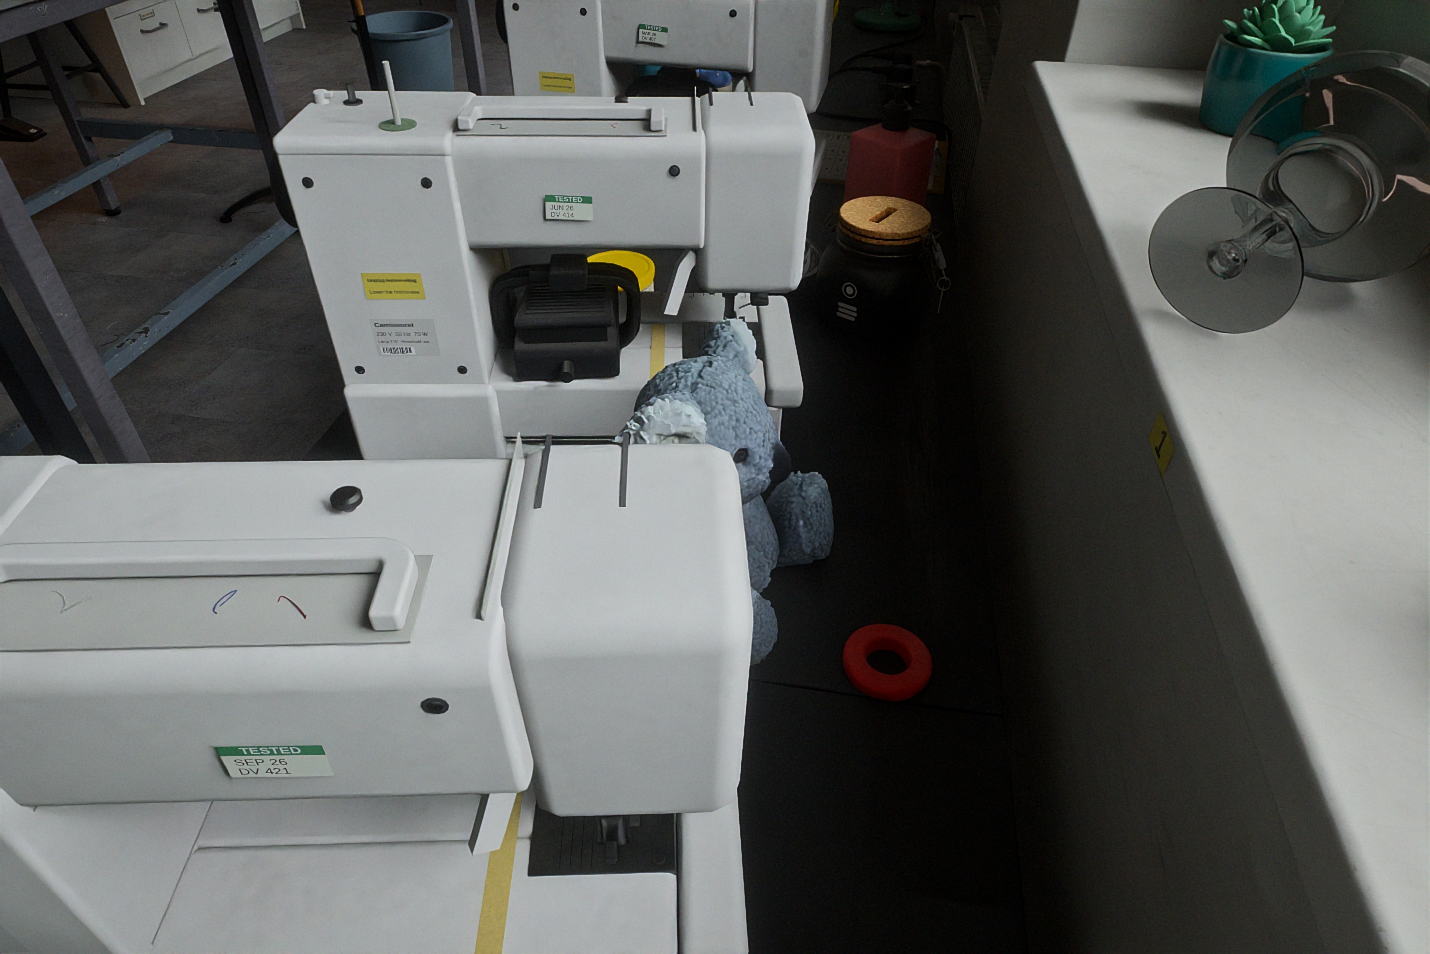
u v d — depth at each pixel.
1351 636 0.301
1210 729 0.391
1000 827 0.534
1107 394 0.591
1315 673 0.288
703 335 0.799
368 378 0.732
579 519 0.312
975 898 0.501
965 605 0.671
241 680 0.272
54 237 2.833
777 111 0.660
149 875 0.391
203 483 0.329
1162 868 0.422
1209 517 0.351
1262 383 0.420
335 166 0.620
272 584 0.290
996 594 0.856
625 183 0.640
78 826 0.345
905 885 0.506
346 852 0.427
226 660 0.271
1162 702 0.444
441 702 0.280
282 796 0.317
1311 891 0.254
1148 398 0.430
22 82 3.855
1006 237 1.033
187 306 1.906
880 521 0.743
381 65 3.240
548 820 0.439
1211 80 0.679
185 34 4.030
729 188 0.656
